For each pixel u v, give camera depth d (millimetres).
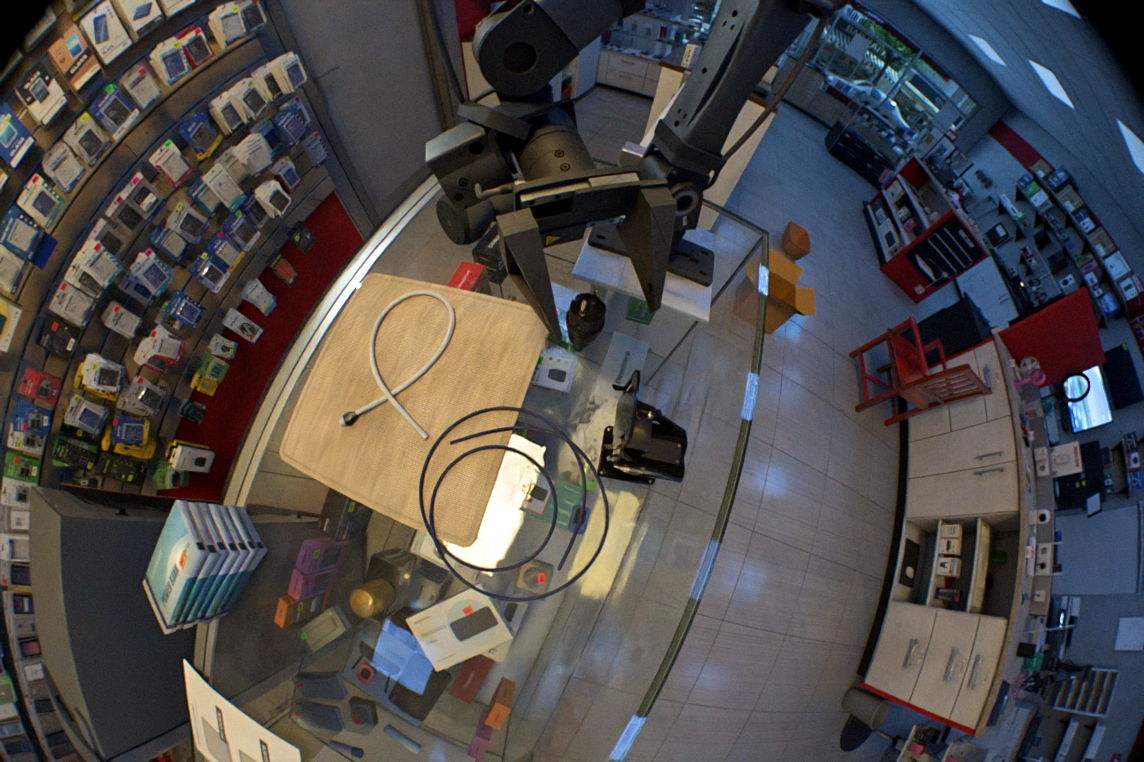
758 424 1405
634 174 184
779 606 1190
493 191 218
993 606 567
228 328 798
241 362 918
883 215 1879
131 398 383
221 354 744
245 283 785
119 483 418
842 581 1229
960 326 1004
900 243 1688
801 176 2188
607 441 327
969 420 910
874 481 1385
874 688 890
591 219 225
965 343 965
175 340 514
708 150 215
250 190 572
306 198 859
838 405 1482
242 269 744
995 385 745
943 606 856
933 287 1638
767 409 1430
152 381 516
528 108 166
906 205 1625
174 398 624
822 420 1446
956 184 2069
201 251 503
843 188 2313
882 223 1892
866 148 2178
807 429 1423
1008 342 689
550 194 184
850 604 1196
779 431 1406
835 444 1418
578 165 185
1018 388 647
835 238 1936
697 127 192
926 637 765
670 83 882
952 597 756
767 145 2299
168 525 168
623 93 2308
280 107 474
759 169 2080
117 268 233
